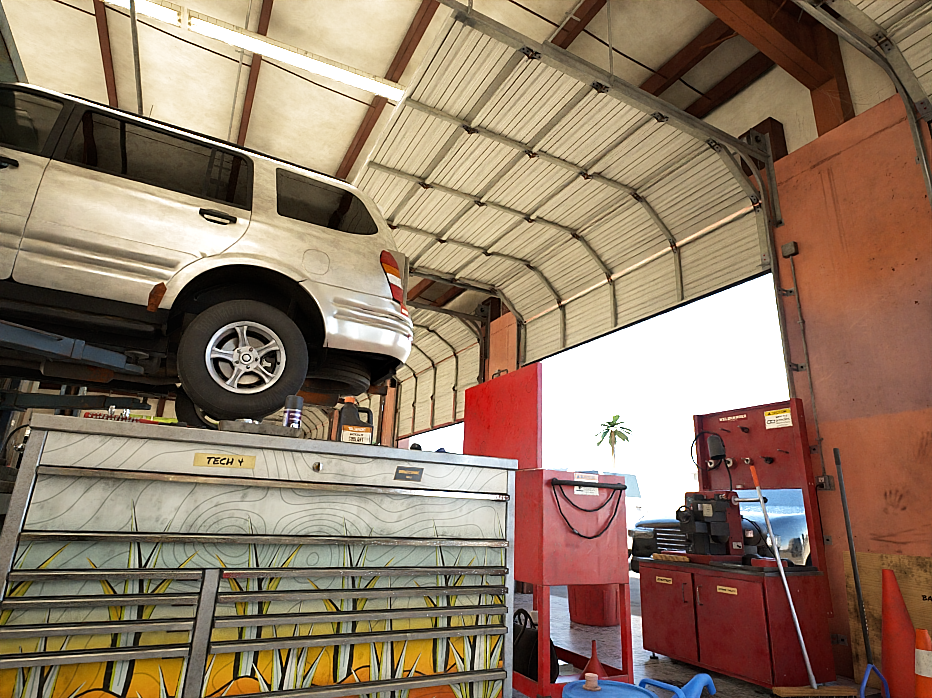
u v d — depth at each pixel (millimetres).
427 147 4782
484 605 1909
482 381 8560
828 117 4269
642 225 5527
